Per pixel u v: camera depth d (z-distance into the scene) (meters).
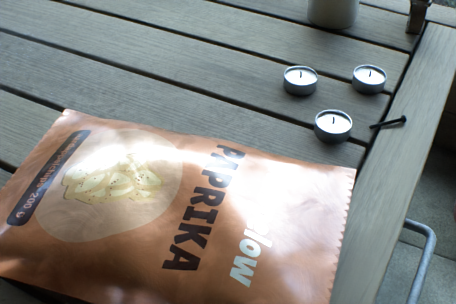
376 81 0.629
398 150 0.563
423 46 0.708
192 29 0.731
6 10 0.774
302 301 0.390
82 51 0.693
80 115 0.543
